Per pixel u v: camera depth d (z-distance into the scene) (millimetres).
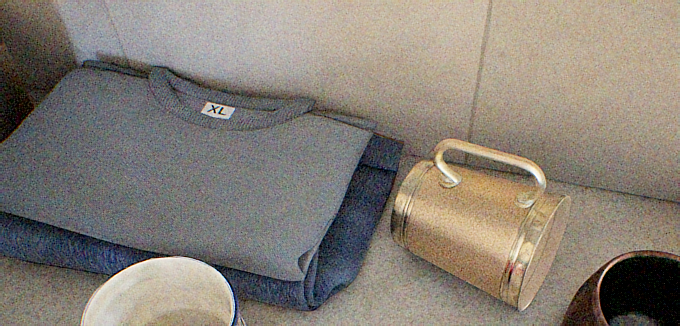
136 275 345
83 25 509
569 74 461
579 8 419
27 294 461
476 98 495
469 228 427
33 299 459
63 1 494
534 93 480
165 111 494
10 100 478
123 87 500
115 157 460
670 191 535
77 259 437
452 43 458
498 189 432
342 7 452
